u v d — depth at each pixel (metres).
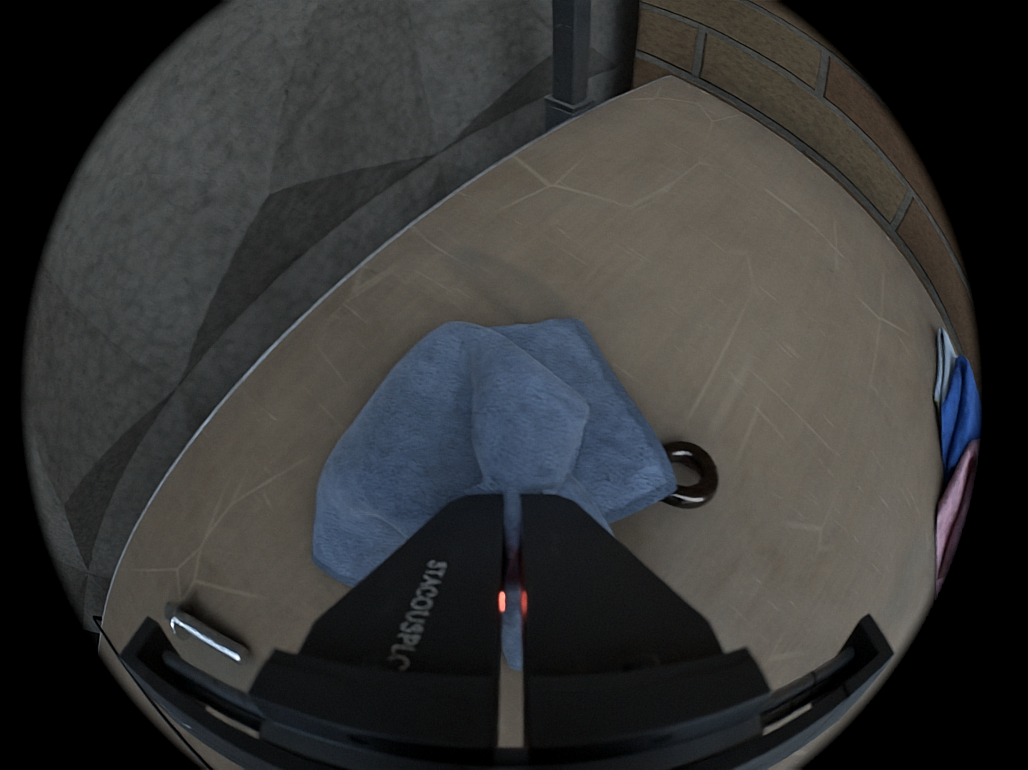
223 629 0.145
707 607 0.142
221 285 0.226
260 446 0.178
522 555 0.092
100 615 0.207
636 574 0.079
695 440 0.168
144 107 0.083
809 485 0.155
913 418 0.157
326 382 0.188
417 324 0.196
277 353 0.196
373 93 0.218
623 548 0.089
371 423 0.153
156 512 0.167
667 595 0.071
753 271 0.198
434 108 0.279
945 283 0.163
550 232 0.211
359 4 0.144
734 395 0.174
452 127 0.306
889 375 0.170
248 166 0.175
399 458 0.142
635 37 0.354
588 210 0.216
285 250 0.265
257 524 0.165
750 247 0.204
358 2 0.142
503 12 0.214
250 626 0.146
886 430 0.158
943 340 0.164
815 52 0.130
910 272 0.200
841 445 0.160
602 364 0.173
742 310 0.189
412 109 0.261
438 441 0.149
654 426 0.171
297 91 0.166
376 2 0.152
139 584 0.150
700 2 0.186
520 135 0.374
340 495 0.143
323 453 0.176
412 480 0.138
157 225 0.154
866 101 0.122
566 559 0.086
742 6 0.149
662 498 0.139
